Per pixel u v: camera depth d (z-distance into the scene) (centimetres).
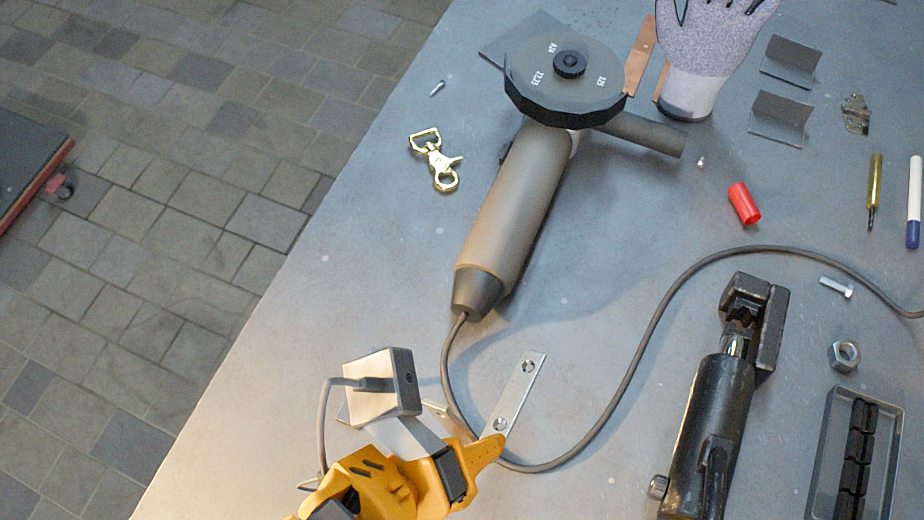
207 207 187.5
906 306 77.2
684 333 74.8
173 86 210.0
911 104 94.2
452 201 82.7
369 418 46.0
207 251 180.6
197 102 206.7
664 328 75.1
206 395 69.5
